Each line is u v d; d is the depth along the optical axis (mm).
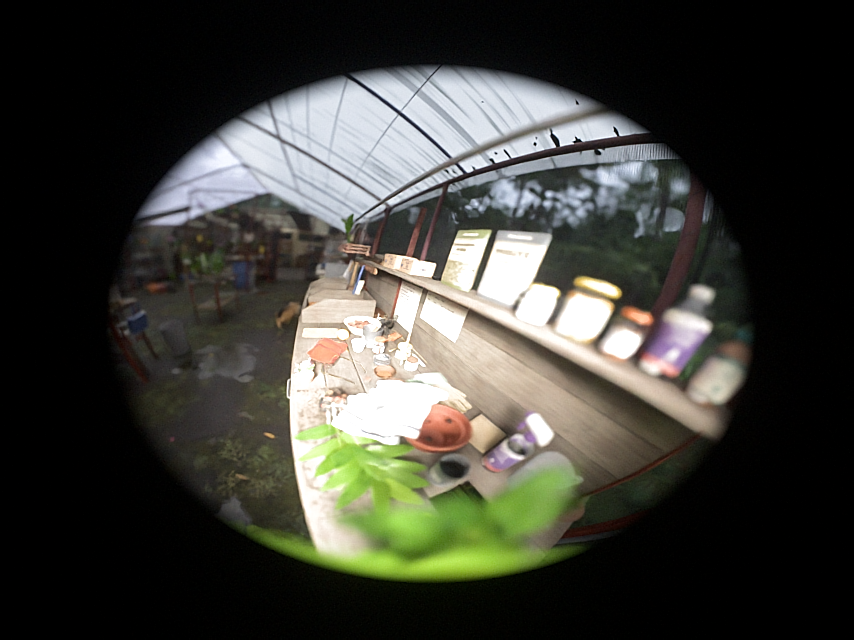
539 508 72
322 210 3572
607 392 308
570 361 395
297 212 4351
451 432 466
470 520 63
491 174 702
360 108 461
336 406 472
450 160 292
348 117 544
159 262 2316
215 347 1430
